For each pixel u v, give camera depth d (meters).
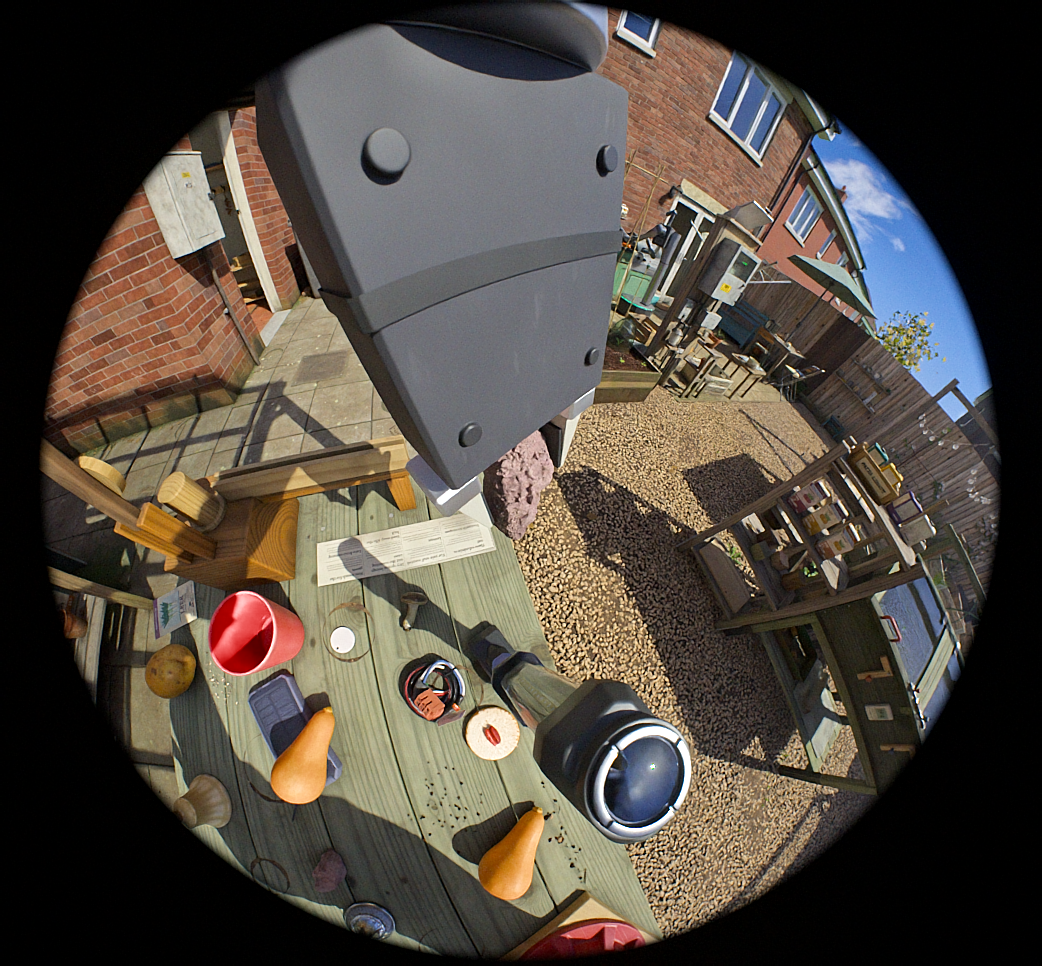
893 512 0.471
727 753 0.762
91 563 0.520
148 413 0.986
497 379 0.058
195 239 0.640
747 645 1.101
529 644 0.356
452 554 0.409
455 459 0.065
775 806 0.561
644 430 1.939
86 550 0.530
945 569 1.290
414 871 0.144
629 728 0.056
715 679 0.984
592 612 1.109
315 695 0.253
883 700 0.362
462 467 0.068
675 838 0.539
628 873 0.161
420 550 0.402
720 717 0.873
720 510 1.621
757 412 2.739
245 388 1.444
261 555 0.262
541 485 0.122
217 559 0.215
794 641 0.932
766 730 0.819
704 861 0.448
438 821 0.195
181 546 0.170
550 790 0.239
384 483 0.457
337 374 1.662
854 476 0.530
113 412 0.792
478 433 0.062
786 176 2.247
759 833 0.486
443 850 0.171
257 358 1.558
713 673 1.000
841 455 0.564
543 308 0.054
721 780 0.686
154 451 0.995
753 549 0.951
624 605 1.150
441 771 0.236
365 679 0.284
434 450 0.058
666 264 2.727
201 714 0.176
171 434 1.095
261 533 0.272
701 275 1.368
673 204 2.929
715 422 2.265
